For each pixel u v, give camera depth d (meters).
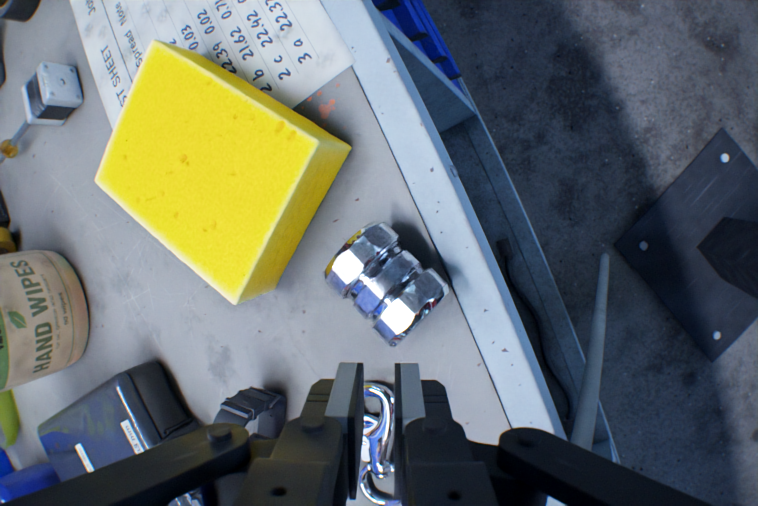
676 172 0.992
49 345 0.385
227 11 0.339
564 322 1.033
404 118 0.304
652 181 1.016
